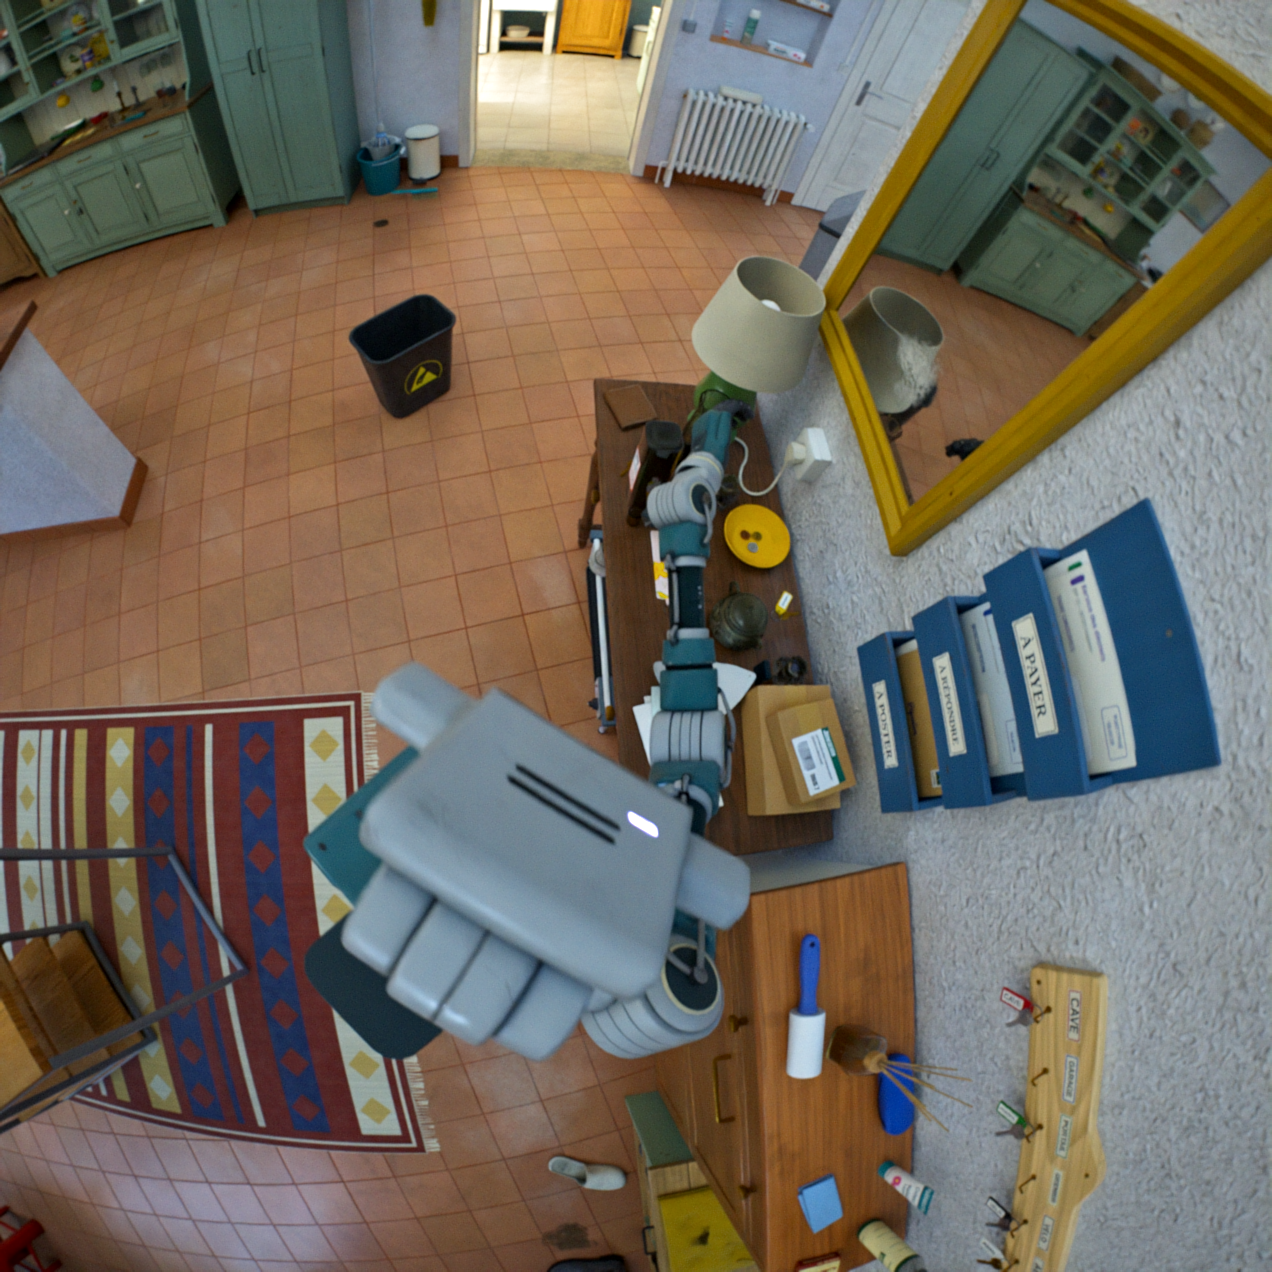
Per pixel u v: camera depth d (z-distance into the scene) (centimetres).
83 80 108.2
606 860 17.8
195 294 207.8
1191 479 34.9
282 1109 119.9
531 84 333.1
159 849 131.9
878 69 205.7
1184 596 37.0
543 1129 136.5
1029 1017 47.3
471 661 181.1
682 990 37.7
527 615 189.4
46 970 94.0
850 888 76.6
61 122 123.5
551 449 211.5
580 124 311.9
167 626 161.8
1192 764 34.9
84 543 161.5
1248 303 23.9
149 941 127.5
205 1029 122.9
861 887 76.9
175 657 159.5
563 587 194.9
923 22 167.7
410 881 16.3
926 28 171.1
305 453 192.2
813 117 247.1
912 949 76.9
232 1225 94.4
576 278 246.8
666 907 17.2
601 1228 124.9
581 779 20.9
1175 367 34.0
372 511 190.3
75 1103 93.0
